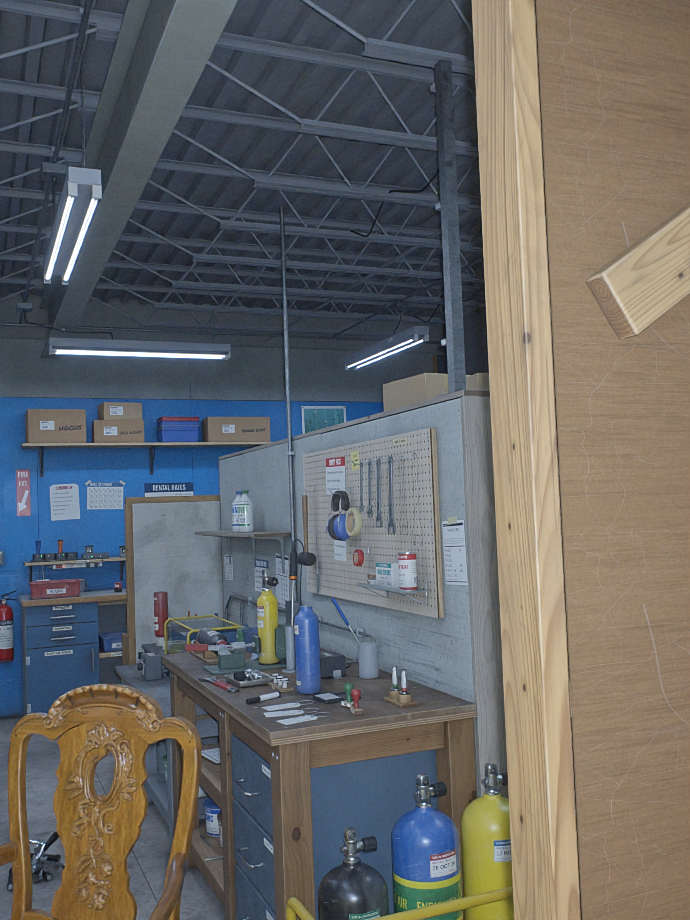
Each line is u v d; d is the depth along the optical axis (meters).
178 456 7.355
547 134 1.094
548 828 1.038
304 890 2.446
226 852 2.992
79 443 6.783
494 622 2.714
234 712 2.769
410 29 3.346
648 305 1.087
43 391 6.979
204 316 7.547
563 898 1.036
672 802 1.101
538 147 1.092
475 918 2.440
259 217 5.224
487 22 1.136
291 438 4.181
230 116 3.907
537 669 1.054
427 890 2.331
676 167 1.170
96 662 6.431
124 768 2.196
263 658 3.451
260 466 4.679
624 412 1.112
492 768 2.507
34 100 3.733
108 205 3.641
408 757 2.694
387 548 3.184
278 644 3.451
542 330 1.076
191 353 6.217
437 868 2.336
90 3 2.479
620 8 1.151
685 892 1.100
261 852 2.669
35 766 5.373
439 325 8.419
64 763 2.249
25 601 6.255
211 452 7.464
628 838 1.072
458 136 4.296
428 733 2.650
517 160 1.080
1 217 5.239
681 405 1.148
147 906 3.383
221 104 3.818
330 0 3.069
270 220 5.268
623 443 1.108
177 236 5.720
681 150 1.176
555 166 1.095
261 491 4.669
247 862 2.683
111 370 7.191
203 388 7.473
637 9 1.162
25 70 3.471
